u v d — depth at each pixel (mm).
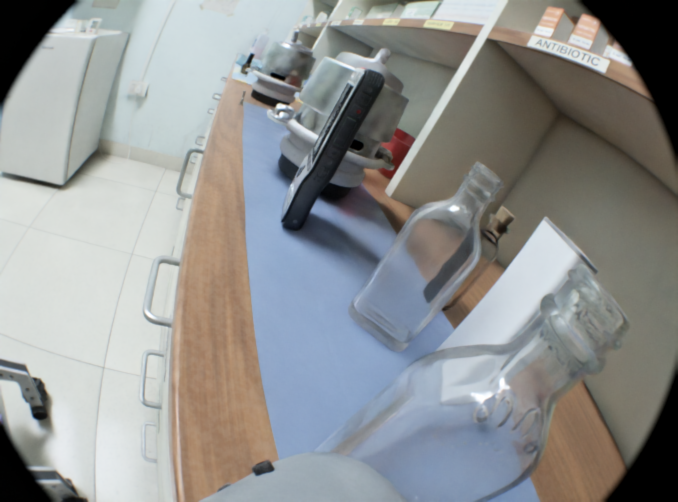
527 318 134
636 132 201
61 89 964
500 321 152
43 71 850
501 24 287
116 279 1144
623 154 284
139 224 1456
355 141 296
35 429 535
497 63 325
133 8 1204
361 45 1012
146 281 1227
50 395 651
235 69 841
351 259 237
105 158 1712
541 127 402
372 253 269
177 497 77
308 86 275
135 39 1356
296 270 203
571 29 216
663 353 201
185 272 159
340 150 199
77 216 1251
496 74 336
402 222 375
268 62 522
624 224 284
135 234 1391
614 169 300
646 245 250
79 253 1115
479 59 320
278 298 177
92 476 561
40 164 1143
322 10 1528
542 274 135
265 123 448
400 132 676
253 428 112
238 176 272
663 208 226
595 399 275
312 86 269
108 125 1655
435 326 229
